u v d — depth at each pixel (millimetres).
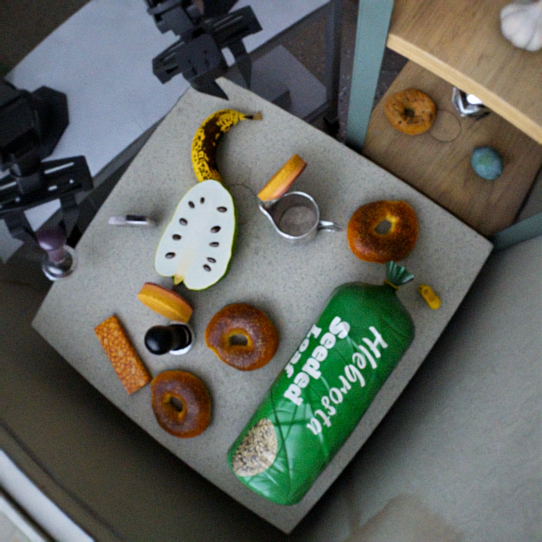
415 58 348
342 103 1488
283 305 582
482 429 335
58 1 1750
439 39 331
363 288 466
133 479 547
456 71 327
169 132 634
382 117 646
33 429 490
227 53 785
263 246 595
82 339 614
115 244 624
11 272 908
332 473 547
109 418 662
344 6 1537
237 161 614
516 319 412
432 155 629
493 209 608
